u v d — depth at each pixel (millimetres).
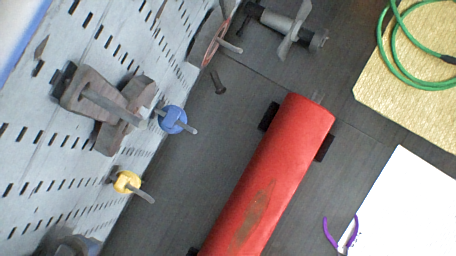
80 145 608
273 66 1307
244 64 1308
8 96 376
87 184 741
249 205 1178
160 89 870
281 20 1269
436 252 1289
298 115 1186
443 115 1298
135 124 440
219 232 1188
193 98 1305
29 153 472
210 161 1299
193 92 1305
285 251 1290
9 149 427
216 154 1299
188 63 988
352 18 1311
